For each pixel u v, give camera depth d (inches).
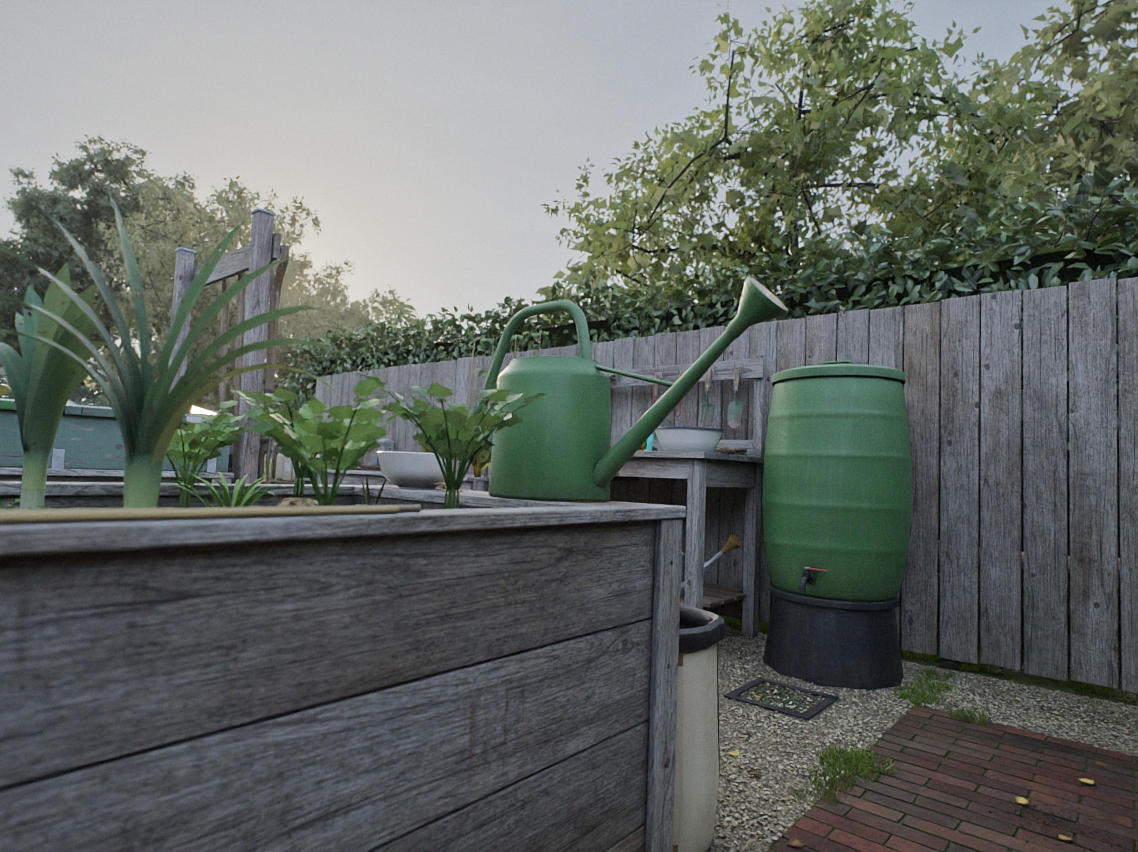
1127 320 98.34
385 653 28.92
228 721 23.87
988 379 109.19
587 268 350.80
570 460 47.00
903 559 101.37
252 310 98.12
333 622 27.04
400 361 326.18
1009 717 87.74
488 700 33.61
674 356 148.90
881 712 88.37
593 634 40.35
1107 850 56.40
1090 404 100.38
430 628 30.79
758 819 59.21
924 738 79.64
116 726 21.23
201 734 23.20
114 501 47.12
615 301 236.04
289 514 25.27
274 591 25.18
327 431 31.37
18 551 18.81
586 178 370.54
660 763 44.71
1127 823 61.16
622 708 42.49
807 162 325.80
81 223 1443.63
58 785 20.12
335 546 27.13
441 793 31.28
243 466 96.90
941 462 112.87
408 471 58.25
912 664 111.88
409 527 29.03
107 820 21.07
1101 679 97.36
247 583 24.41
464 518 31.44
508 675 34.71
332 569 27.02
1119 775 71.66
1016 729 83.80
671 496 147.01
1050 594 101.96
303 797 26.06
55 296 39.25
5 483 42.36
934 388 114.33
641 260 323.85
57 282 27.06
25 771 19.48
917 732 81.45
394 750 29.30
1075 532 100.50
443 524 30.48
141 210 1491.75
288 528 24.85
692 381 43.38
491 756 33.74
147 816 21.93
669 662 45.68
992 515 107.52
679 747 50.72
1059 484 102.16
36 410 38.95
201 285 28.24
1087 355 101.02
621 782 42.41
